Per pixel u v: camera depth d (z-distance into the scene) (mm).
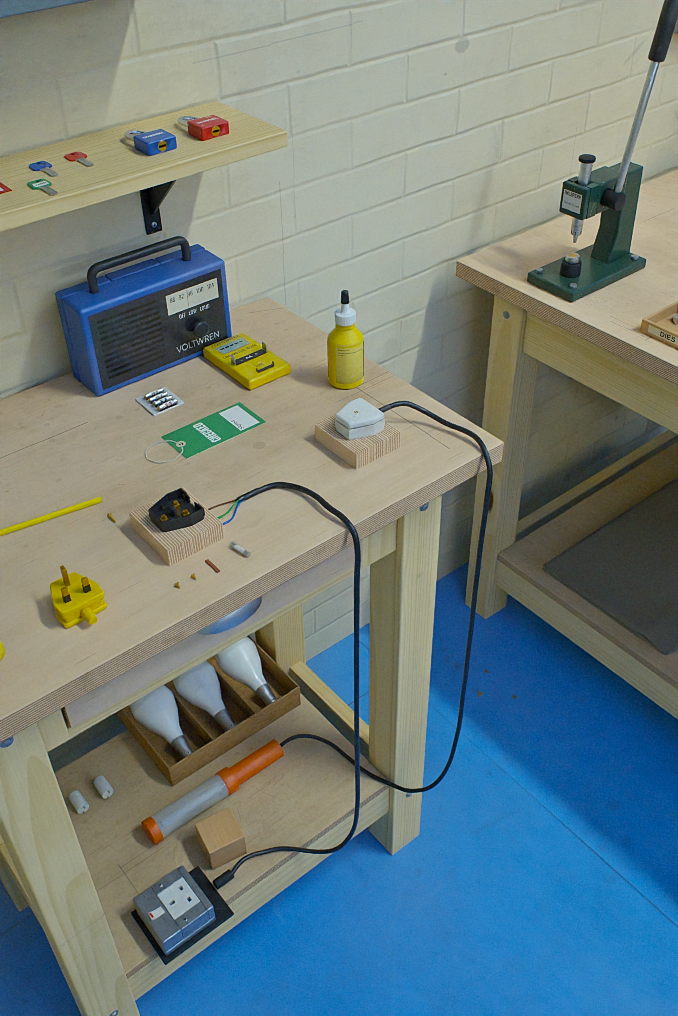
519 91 1638
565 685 2037
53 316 1292
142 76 1203
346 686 2047
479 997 1554
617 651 1883
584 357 1626
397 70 1451
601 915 1654
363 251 1594
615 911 1659
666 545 2044
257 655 1756
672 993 1553
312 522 1081
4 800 1014
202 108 1257
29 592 1006
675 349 1441
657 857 1733
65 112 1165
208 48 1240
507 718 1975
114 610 984
